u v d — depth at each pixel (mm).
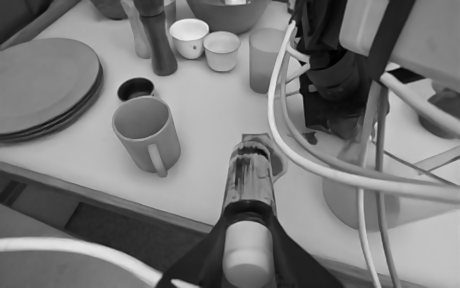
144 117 375
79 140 416
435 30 108
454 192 87
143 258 987
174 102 468
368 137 186
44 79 459
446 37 103
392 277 205
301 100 478
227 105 466
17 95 435
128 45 568
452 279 307
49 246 127
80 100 429
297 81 508
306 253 121
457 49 99
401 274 310
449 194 88
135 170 386
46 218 880
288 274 109
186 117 448
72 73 469
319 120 371
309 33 206
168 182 376
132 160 396
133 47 564
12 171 353
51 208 892
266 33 604
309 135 418
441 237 336
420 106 116
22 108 418
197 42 490
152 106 357
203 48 516
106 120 441
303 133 429
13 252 330
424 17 114
